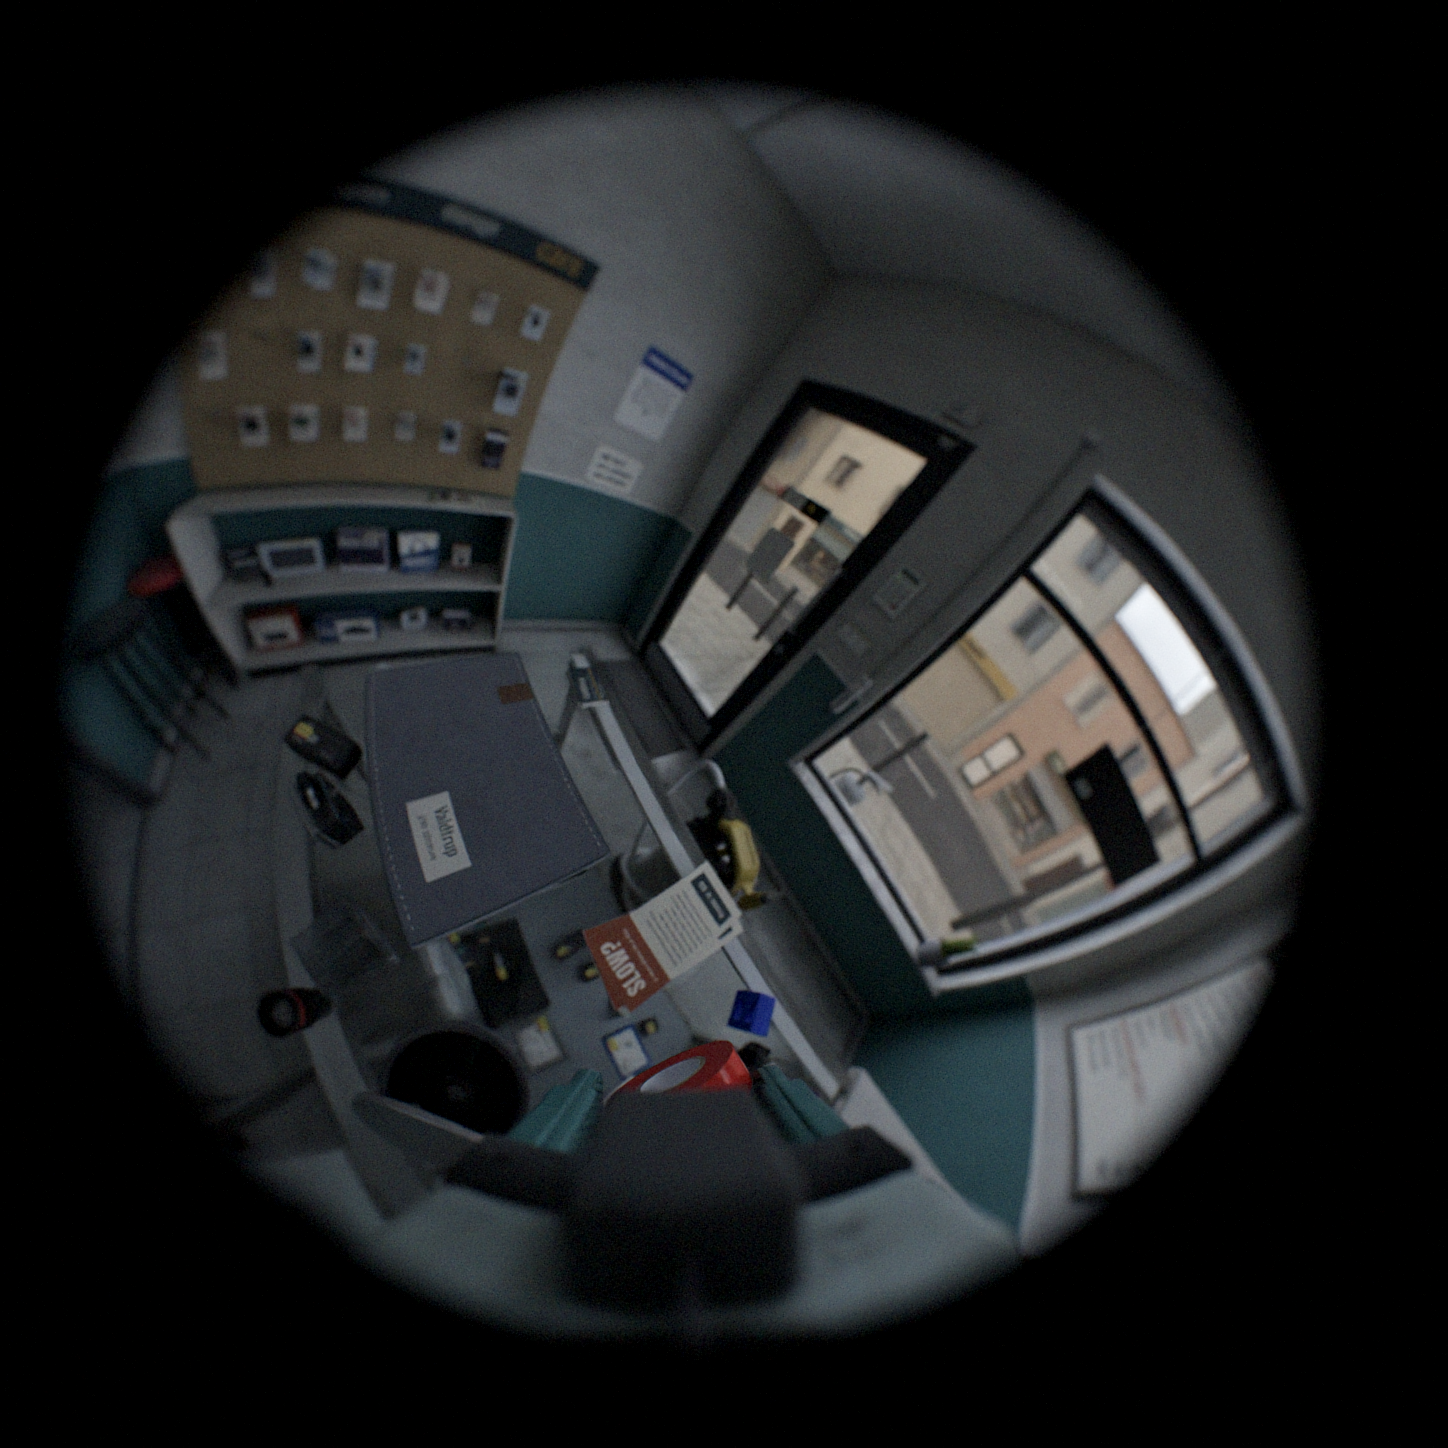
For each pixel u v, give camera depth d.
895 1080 0.626
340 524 0.643
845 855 1.241
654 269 0.439
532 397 0.748
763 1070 0.075
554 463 1.070
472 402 0.637
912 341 0.504
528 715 0.378
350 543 0.684
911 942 0.996
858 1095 0.224
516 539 1.292
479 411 0.682
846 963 1.246
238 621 0.439
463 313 0.334
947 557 0.764
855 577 1.053
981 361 0.374
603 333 0.637
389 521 0.800
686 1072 0.091
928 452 0.693
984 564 0.658
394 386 0.407
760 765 1.558
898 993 1.007
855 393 0.784
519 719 0.366
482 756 0.307
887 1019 1.013
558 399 0.818
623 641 2.282
